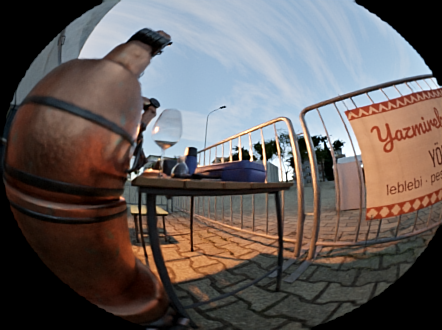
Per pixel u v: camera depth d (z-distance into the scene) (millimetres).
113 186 194
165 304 71
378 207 307
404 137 250
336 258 364
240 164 344
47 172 68
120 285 68
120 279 83
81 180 123
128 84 198
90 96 127
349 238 543
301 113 726
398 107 257
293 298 155
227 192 245
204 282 326
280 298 175
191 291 243
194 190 205
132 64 188
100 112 152
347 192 1419
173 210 2255
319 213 534
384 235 326
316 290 163
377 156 370
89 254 70
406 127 235
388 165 318
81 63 88
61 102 79
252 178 345
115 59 148
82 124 123
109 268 84
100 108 151
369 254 241
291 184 390
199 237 974
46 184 62
